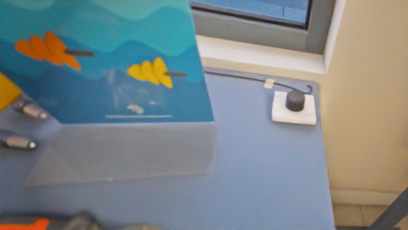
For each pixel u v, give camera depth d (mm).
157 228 264
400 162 830
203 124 389
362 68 532
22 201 261
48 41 233
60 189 277
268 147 384
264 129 409
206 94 335
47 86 276
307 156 387
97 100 307
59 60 250
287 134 412
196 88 322
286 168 362
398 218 731
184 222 280
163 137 356
